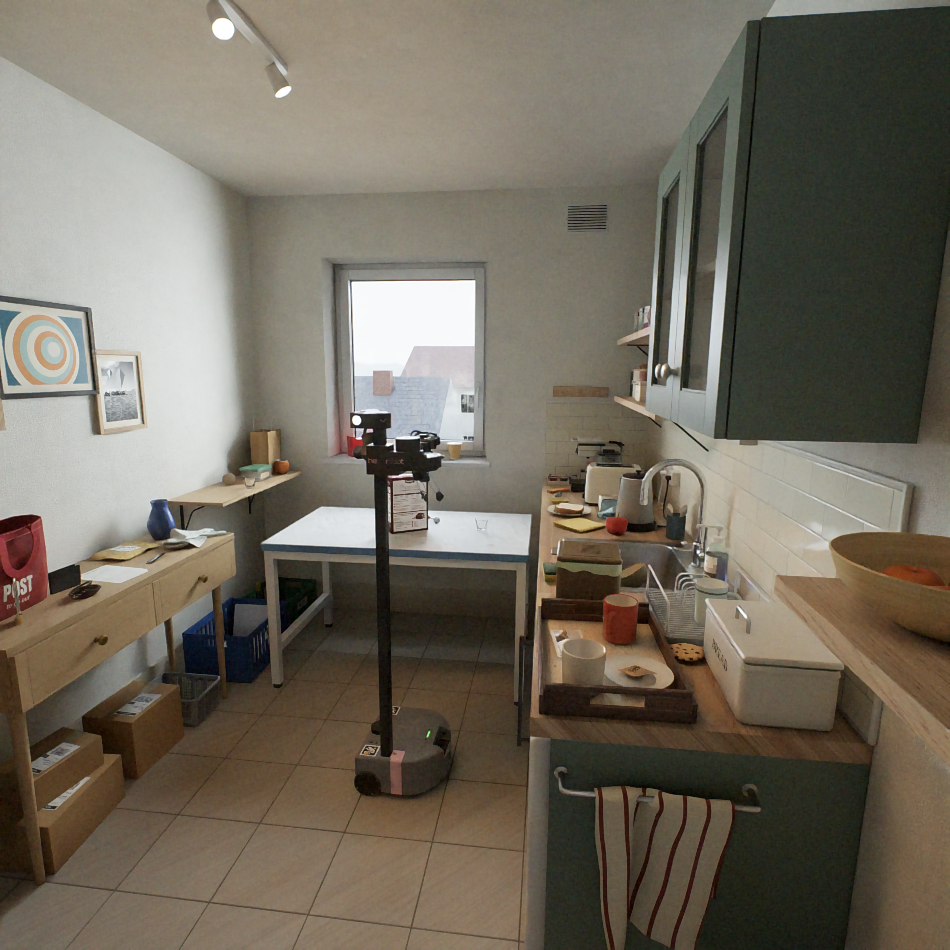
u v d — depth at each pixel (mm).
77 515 2257
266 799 2108
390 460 1886
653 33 1735
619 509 2378
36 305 2030
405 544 2705
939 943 836
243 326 3438
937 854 846
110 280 2391
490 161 2809
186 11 1646
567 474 3464
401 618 3650
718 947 1118
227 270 3251
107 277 2374
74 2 1609
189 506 2967
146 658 2677
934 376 883
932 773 862
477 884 1766
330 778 2219
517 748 2403
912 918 897
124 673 2538
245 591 3552
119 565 2217
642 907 1075
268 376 3595
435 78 2013
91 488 2323
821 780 1034
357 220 3364
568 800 1102
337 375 3754
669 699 1060
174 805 2075
